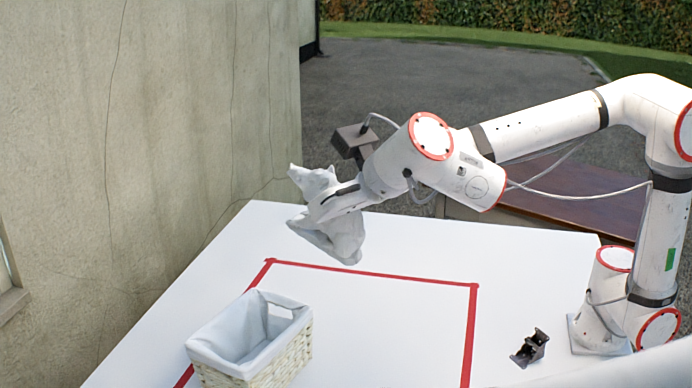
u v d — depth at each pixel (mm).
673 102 745
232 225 1713
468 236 1638
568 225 1919
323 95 6822
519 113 905
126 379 1046
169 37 1605
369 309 1305
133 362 1098
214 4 1850
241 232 1670
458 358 1129
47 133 1139
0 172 999
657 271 876
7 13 942
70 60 1180
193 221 1906
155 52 1543
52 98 1139
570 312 1260
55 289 1208
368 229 1687
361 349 1167
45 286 1170
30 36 1028
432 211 3751
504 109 6269
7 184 1024
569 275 1417
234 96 2119
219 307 1306
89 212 1330
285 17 2533
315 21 9353
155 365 1095
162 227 1704
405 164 775
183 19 1667
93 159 1326
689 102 714
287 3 2533
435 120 783
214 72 1931
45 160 1143
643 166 4582
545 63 9426
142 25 1453
